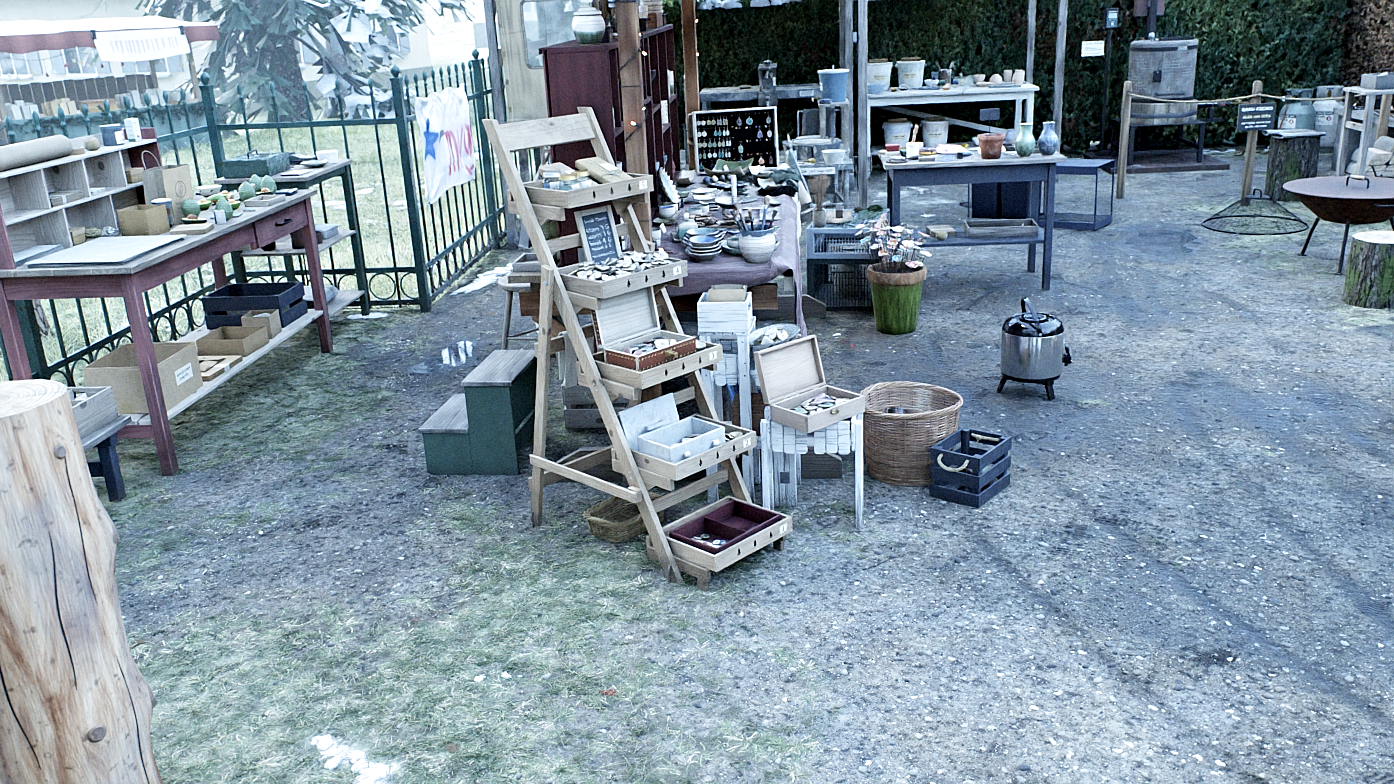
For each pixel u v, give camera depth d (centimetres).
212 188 588.6
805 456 434.1
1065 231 832.2
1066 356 510.0
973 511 402.3
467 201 1049.3
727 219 475.6
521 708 304.6
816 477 436.5
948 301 667.8
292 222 586.1
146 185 520.0
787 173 585.0
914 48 1149.5
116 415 448.6
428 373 585.5
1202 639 320.5
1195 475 423.4
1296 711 288.2
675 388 544.6
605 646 331.5
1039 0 1153.4
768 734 288.8
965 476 404.9
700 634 334.9
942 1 1134.5
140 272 452.8
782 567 370.5
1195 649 316.0
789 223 484.5
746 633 334.4
